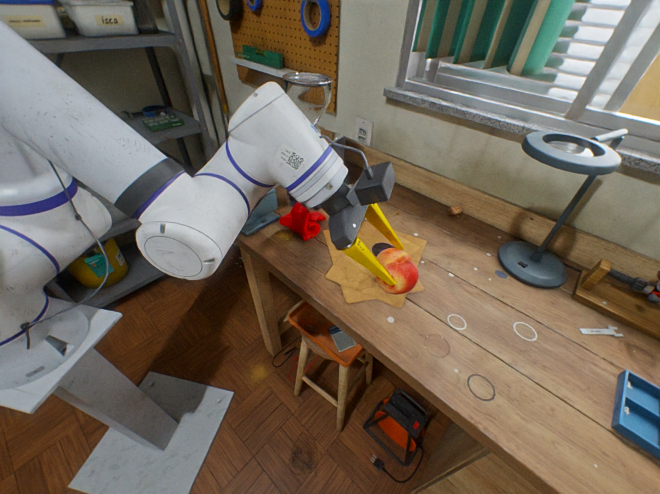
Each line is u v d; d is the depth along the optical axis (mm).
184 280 1778
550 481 428
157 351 1435
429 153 944
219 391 1301
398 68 877
